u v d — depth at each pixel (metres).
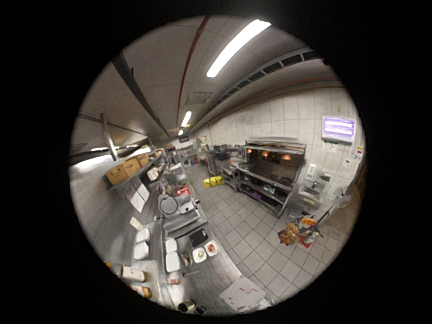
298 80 0.477
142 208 0.666
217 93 0.999
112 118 0.452
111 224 0.211
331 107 0.308
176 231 0.827
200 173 4.351
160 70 0.311
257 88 0.905
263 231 1.186
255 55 0.296
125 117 0.627
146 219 0.634
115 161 0.468
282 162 2.825
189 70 0.428
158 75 0.351
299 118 0.771
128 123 0.810
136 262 0.174
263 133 1.447
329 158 0.551
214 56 0.322
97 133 0.404
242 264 0.760
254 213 1.623
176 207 1.031
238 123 1.909
